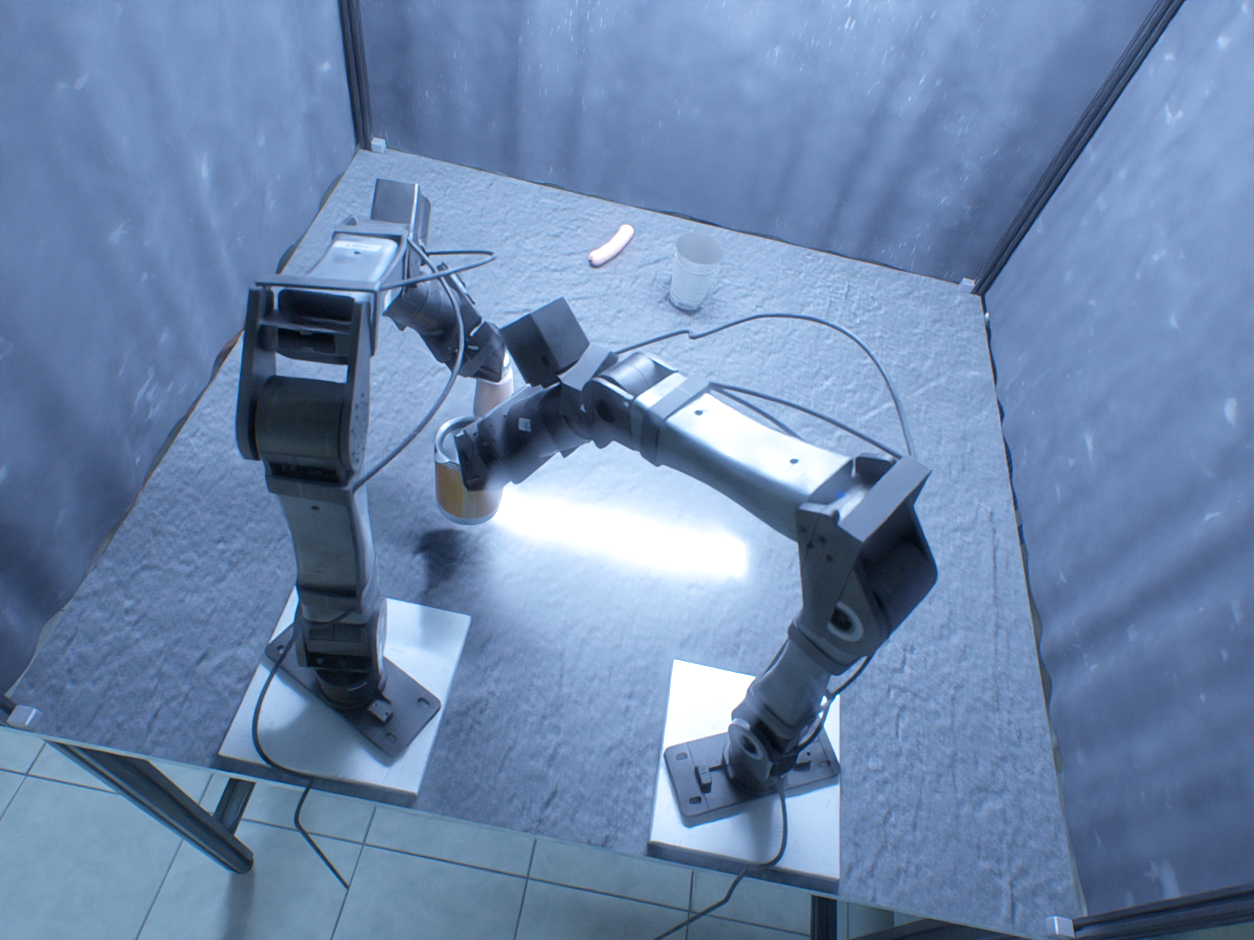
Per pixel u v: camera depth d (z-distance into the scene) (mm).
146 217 864
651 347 1244
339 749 821
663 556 1032
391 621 908
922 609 1050
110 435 886
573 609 969
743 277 1377
